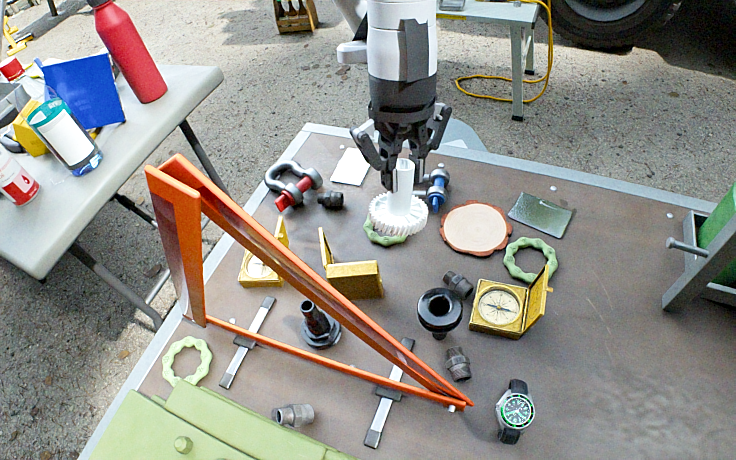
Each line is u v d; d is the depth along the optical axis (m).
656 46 2.016
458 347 0.532
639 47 2.022
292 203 0.735
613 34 1.912
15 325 1.434
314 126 0.893
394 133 0.460
